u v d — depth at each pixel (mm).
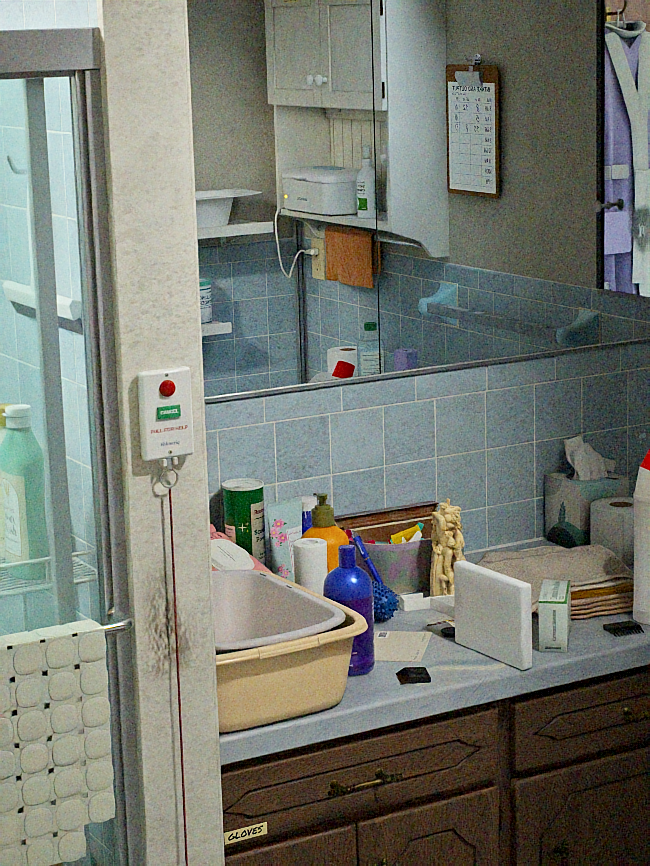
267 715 2755
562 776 3055
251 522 3275
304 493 3411
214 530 3307
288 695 2765
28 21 2555
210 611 2556
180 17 2384
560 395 3652
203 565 2533
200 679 2561
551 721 3029
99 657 2423
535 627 3169
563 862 3049
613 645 3069
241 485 3287
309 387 3372
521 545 3649
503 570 3364
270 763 2783
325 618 2862
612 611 3220
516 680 2964
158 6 2367
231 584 3050
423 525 3448
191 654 2548
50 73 2338
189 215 2437
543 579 3298
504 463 3615
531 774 3041
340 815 2857
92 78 2359
